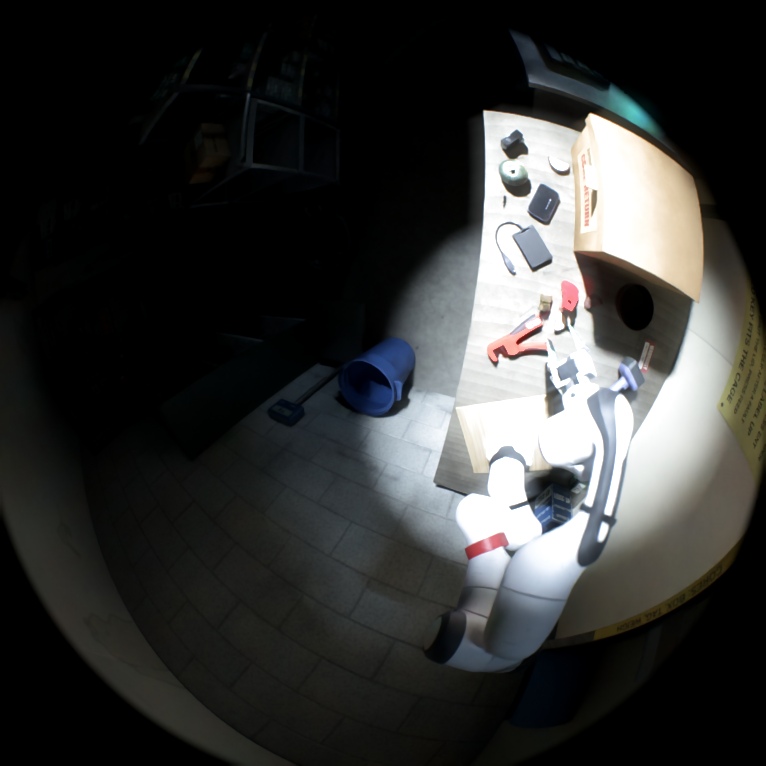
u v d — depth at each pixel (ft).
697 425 0.663
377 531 3.211
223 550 2.706
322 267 5.199
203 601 1.964
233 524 3.100
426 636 0.857
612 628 0.403
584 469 0.995
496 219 1.454
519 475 1.910
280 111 2.018
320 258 5.383
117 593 1.307
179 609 1.720
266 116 2.075
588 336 1.558
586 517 0.644
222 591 2.181
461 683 1.305
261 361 5.264
